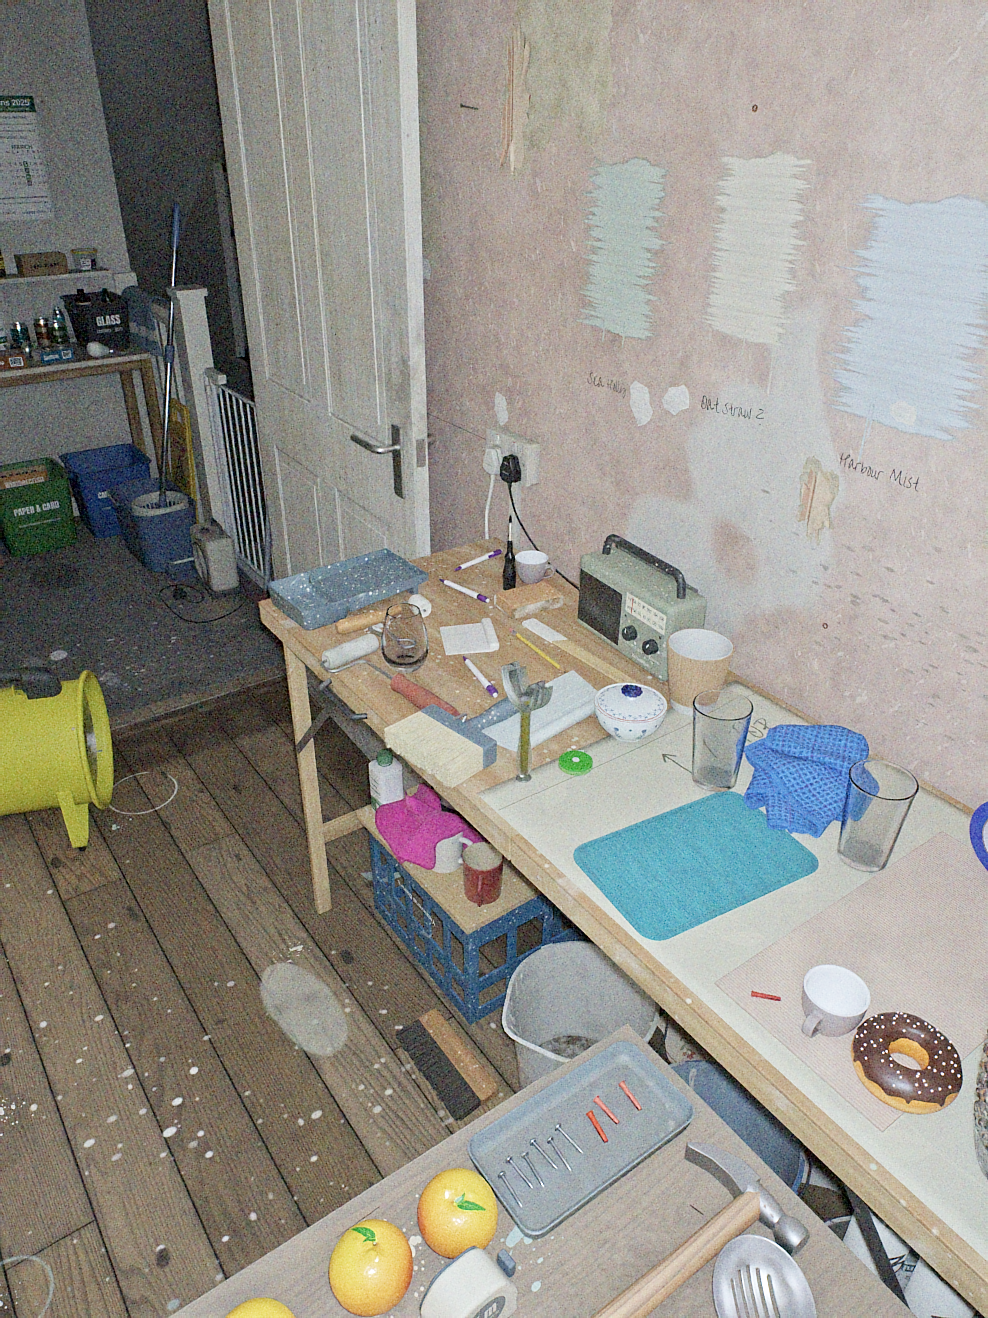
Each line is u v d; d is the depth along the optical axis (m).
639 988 1.752
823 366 1.302
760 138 1.277
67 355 3.652
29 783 2.209
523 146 1.664
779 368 1.363
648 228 1.486
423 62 1.826
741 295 1.379
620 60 1.433
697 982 1.031
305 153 1.970
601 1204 0.821
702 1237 0.775
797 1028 0.977
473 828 1.999
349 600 1.725
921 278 1.153
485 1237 0.761
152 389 3.837
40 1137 1.707
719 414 1.480
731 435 1.473
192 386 3.499
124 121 4.413
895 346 1.207
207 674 3.091
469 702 1.507
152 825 2.447
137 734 2.795
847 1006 0.983
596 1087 0.916
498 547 2.032
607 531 1.789
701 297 1.441
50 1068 1.830
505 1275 0.730
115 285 3.932
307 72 1.876
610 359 1.645
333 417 2.232
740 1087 1.569
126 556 3.879
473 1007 1.905
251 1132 1.721
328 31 1.757
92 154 3.702
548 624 1.735
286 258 2.204
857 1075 0.919
